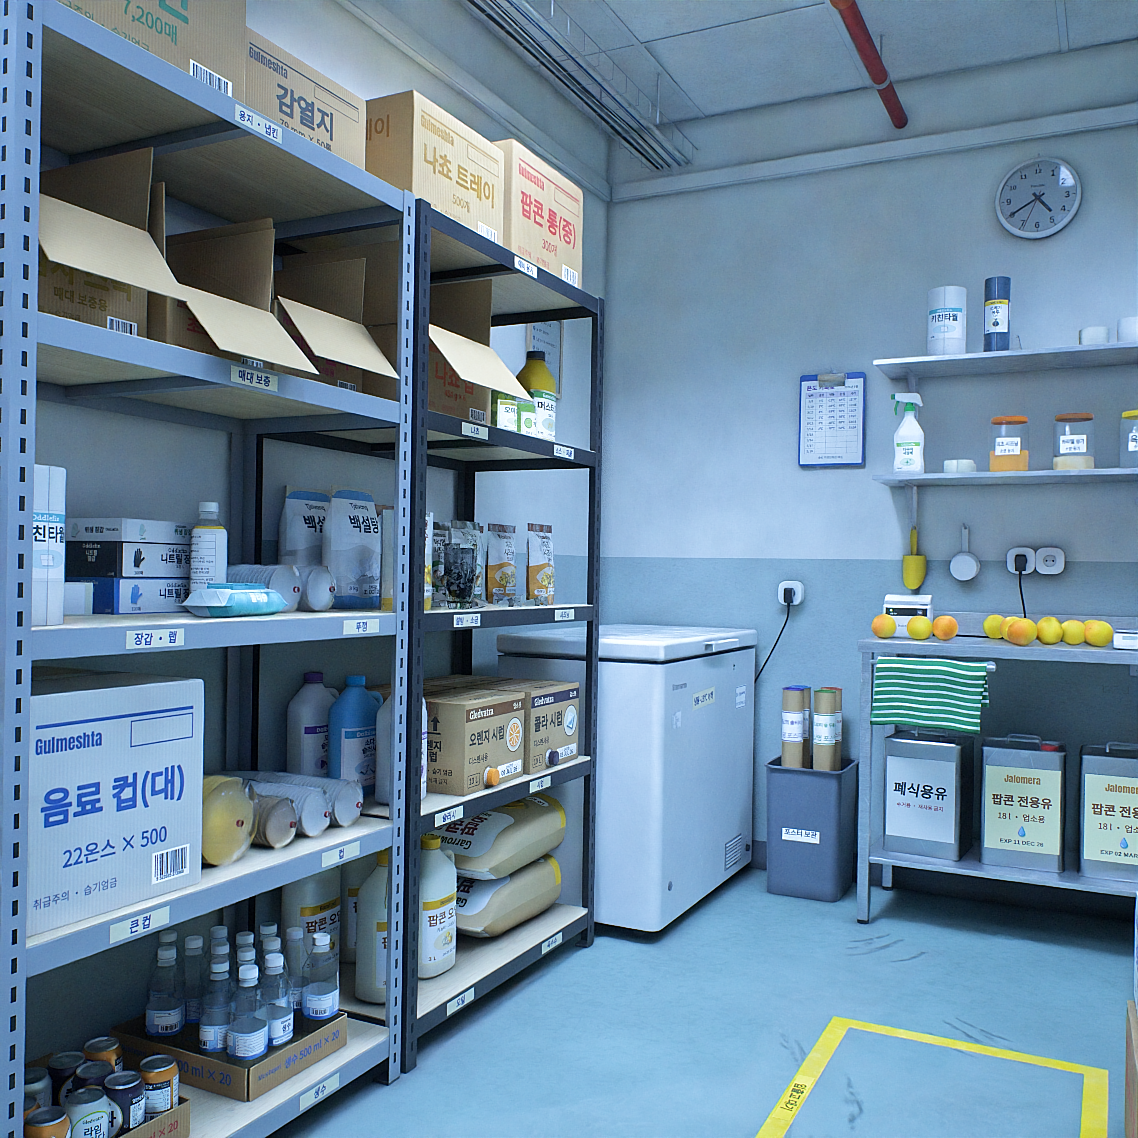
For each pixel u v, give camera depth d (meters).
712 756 3.413
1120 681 3.347
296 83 2.041
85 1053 1.816
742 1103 2.137
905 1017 2.570
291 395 1.898
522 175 2.700
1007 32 3.313
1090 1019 2.577
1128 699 3.337
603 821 3.094
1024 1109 2.132
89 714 1.567
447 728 2.487
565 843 3.148
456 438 2.690
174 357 1.661
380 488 2.892
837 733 3.610
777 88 3.720
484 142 2.558
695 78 3.656
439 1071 2.251
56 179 1.827
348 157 2.178
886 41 3.381
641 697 3.045
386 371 2.137
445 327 2.670
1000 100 3.514
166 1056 1.799
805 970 2.866
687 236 3.993
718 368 3.936
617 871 3.074
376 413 2.116
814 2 3.160
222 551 2.033
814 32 3.334
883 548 3.669
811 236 3.787
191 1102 1.900
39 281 1.545
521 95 3.536
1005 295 3.309
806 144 3.797
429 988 2.437
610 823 3.085
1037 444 3.457
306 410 2.259
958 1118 2.092
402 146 2.316
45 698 1.504
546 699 2.823
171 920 1.673
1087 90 3.400
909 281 3.638
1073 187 3.397
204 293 1.796
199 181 2.125
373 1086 2.181
